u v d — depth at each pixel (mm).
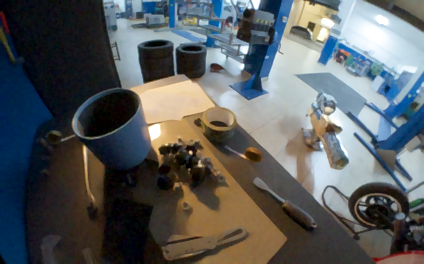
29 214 156
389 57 5464
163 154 350
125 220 233
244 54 2514
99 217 230
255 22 1346
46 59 339
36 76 337
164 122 457
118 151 240
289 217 297
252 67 2526
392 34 4642
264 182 361
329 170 1397
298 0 8884
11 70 204
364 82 5809
